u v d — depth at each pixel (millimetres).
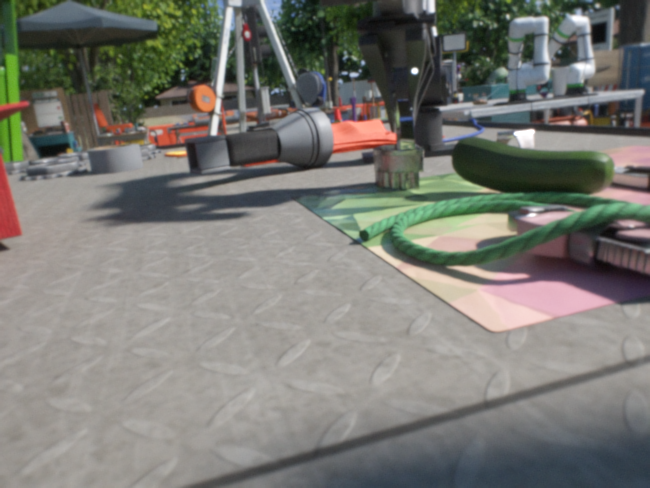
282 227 470
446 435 173
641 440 162
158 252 428
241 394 209
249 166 927
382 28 528
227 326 273
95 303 326
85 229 542
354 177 701
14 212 475
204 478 164
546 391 191
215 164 715
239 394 209
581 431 168
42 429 198
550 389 192
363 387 205
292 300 300
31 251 472
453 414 183
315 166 824
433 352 227
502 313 255
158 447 181
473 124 1265
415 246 344
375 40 529
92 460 178
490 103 5001
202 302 310
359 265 348
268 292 316
